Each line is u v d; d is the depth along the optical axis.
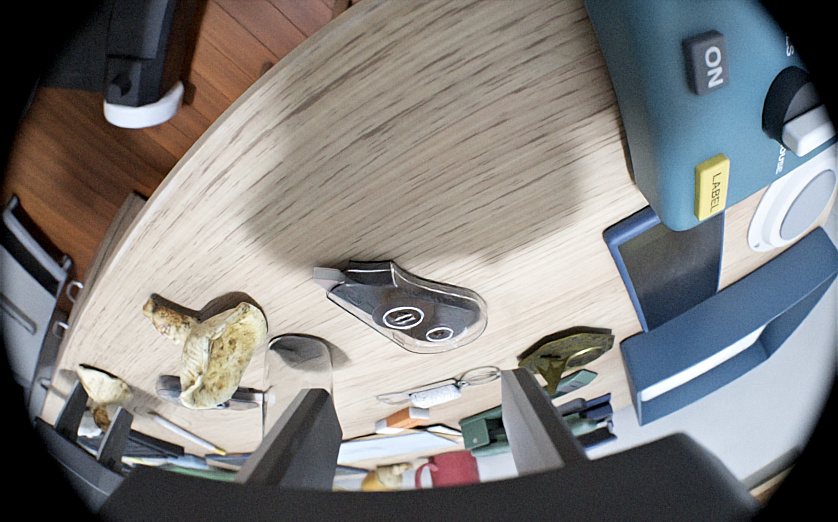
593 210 0.155
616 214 0.159
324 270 0.156
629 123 0.104
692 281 0.204
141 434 0.389
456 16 0.087
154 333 0.188
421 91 0.105
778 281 0.214
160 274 0.149
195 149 0.112
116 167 0.827
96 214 0.930
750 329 0.215
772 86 0.066
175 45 0.530
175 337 0.159
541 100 0.111
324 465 0.087
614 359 0.316
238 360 0.180
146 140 0.795
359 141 0.116
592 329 0.251
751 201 0.164
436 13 0.086
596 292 0.210
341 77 0.098
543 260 0.178
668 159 0.093
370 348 0.224
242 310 0.161
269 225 0.138
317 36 0.094
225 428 0.353
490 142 0.123
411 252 0.161
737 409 0.425
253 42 0.679
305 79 0.096
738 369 0.425
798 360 0.383
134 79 0.490
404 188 0.134
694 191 0.100
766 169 0.095
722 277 0.231
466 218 0.149
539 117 0.116
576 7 0.085
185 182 0.115
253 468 0.063
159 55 0.493
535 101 0.111
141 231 0.127
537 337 0.244
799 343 0.394
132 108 0.550
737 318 0.226
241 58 0.702
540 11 0.087
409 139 0.118
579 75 0.104
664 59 0.066
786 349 0.409
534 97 0.110
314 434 0.086
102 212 0.932
